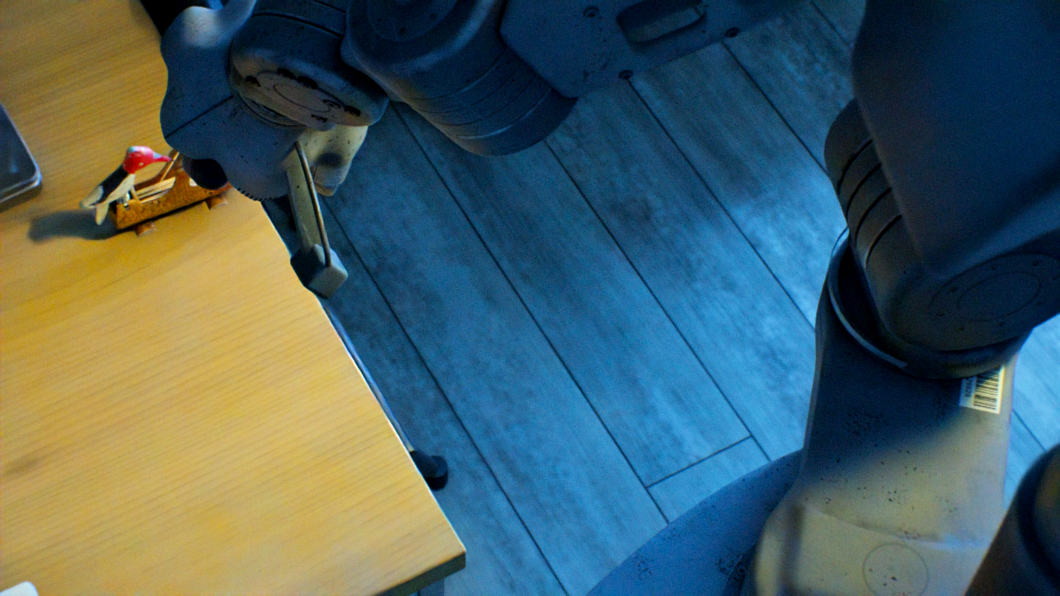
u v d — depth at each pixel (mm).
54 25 1440
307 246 972
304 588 1197
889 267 948
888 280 949
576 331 2173
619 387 2135
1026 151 386
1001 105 387
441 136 2319
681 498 2062
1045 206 403
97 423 1258
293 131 959
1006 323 984
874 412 1022
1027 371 2152
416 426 2105
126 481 1235
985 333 992
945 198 412
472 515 2048
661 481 2073
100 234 1338
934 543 978
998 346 1010
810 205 2271
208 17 982
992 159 393
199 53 960
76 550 1209
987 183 397
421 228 2247
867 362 1039
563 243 2238
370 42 786
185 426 1257
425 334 2169
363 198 2269
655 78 2372
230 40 942
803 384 2140
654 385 2137
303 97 849
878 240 962
